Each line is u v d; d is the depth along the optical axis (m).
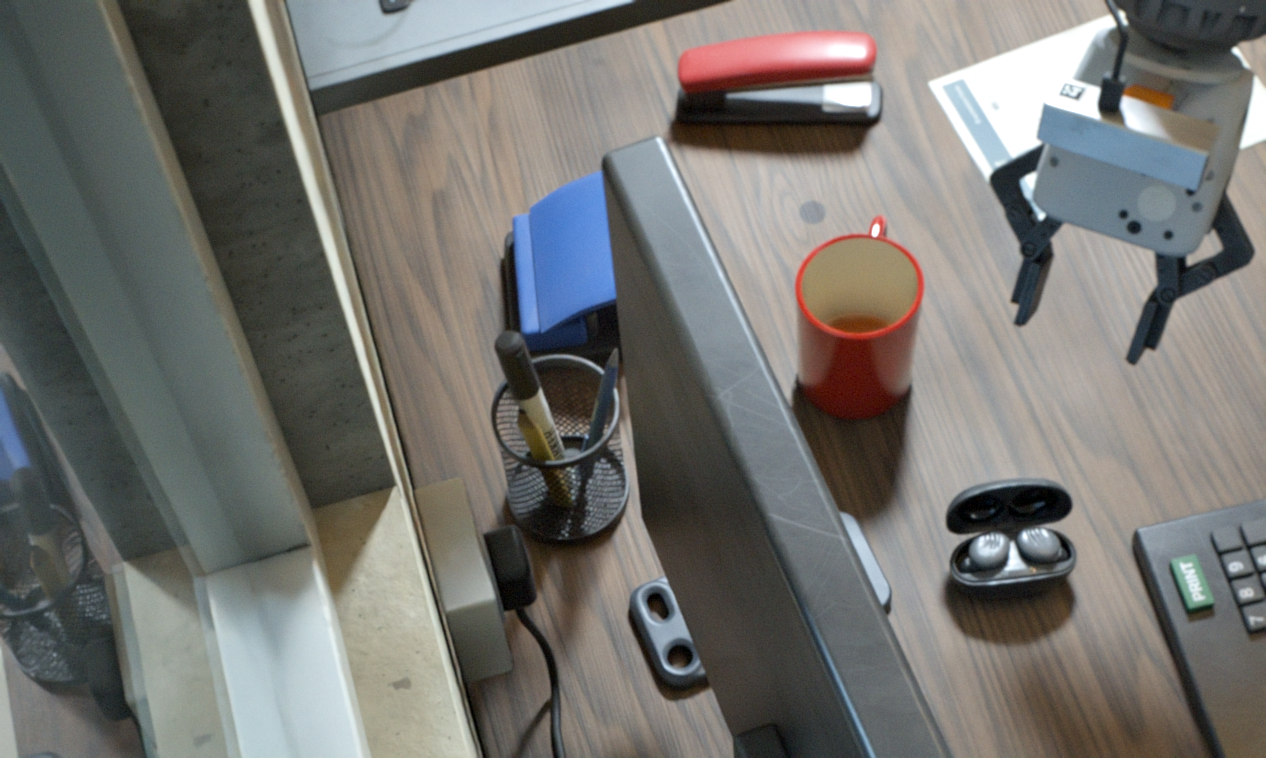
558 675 1.326
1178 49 1.117
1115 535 1.325
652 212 0.946
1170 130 1.056
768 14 1.541
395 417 1.577
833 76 1.447
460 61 1.599
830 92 1.492
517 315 1.430
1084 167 1.143
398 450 1.297
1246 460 1.337
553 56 1.547
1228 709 1.248
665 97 1.518
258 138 0.799
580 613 1.344
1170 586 1.287
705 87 1.470
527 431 1.242
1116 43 1.103
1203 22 1.061
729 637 1.061
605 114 1.518
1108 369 1.378
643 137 1.505
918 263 1.315
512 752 1.307
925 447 1.368
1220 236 1.145
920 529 1.342
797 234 1.453
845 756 0.859
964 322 1.406
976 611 1.313
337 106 1.608
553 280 1.397
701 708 1.305
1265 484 1.328
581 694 1.319
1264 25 1.073
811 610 0.851
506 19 1.594
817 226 1.454
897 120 1.486
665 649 1.313
